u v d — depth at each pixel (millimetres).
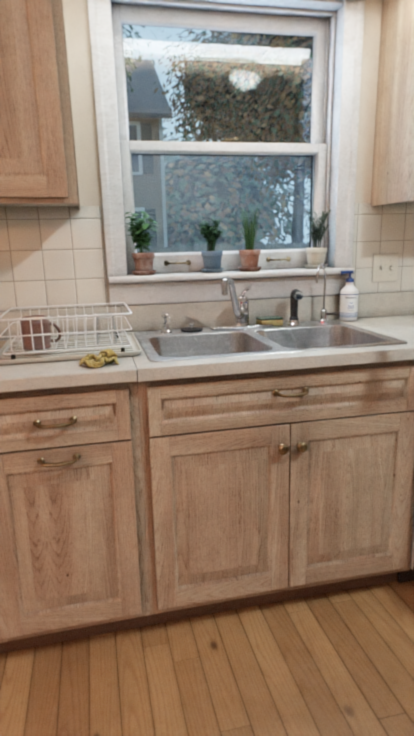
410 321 2097
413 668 1560
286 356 1524
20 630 1546
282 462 1620
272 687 1502
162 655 1625
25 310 1927
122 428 1480
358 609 1804
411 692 1480
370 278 2208
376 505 1736
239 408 1552
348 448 1664
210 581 1663
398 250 2208
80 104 1824
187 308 2046
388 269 2211
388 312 2247
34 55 1468
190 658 1611
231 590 1681
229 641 1674
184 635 1703
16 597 1521
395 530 1774
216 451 1565
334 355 1545
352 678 1528
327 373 1587
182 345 1918
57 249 1905
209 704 1453
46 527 1495
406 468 1728
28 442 1429
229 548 1646
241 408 1554
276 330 1990
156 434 1507
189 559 1623
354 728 1377
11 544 1482
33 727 1404
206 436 1543
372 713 1418
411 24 1817
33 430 1432
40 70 1479
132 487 1526
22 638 1574
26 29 1458
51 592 1543
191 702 1461
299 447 1587
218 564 1650
